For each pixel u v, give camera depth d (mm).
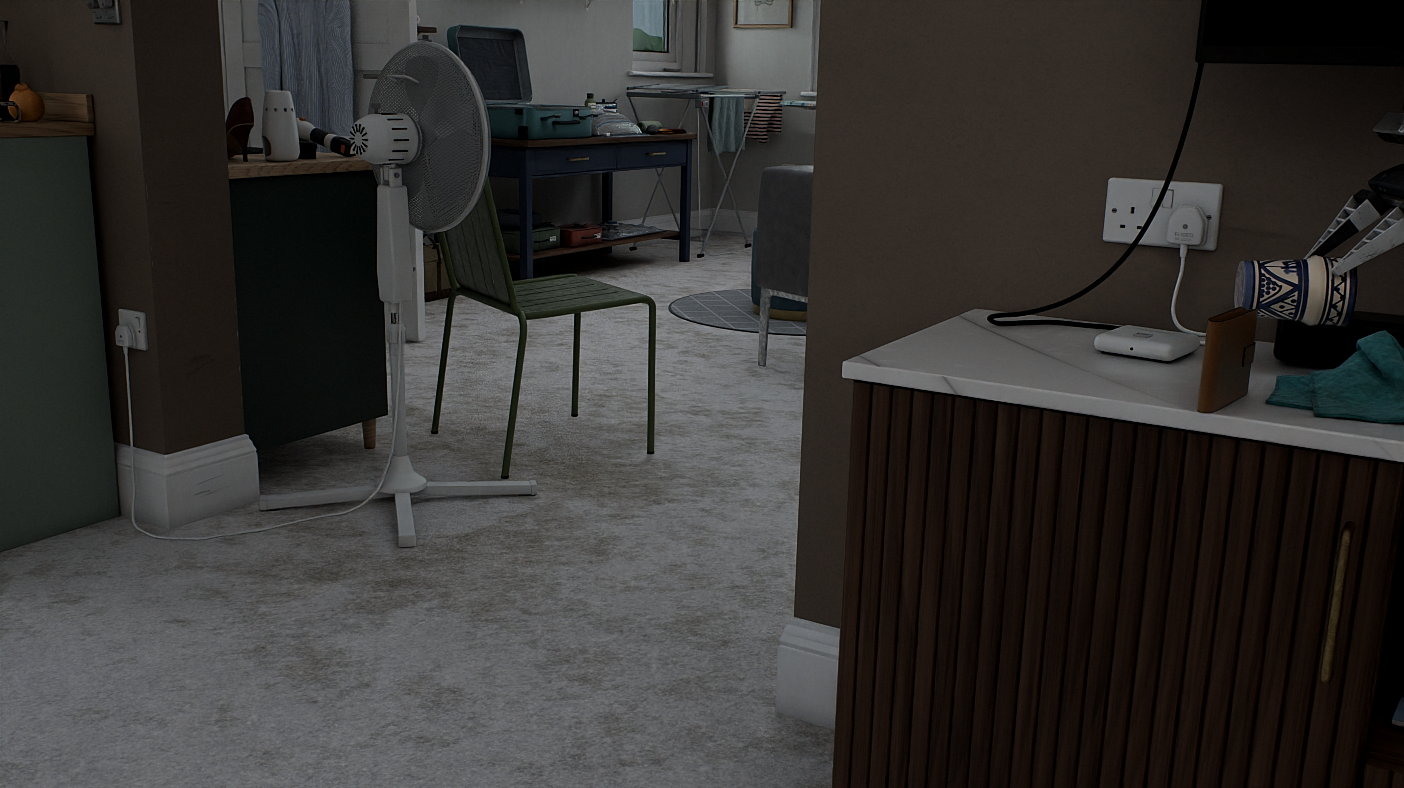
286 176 3183
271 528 2957
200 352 2963
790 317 5630
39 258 2761
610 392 4310
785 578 2746
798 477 3443
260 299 3169
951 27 1806
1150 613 1349
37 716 2090
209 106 2889
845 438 2017
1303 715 1290
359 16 4841
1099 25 1703
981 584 1445
